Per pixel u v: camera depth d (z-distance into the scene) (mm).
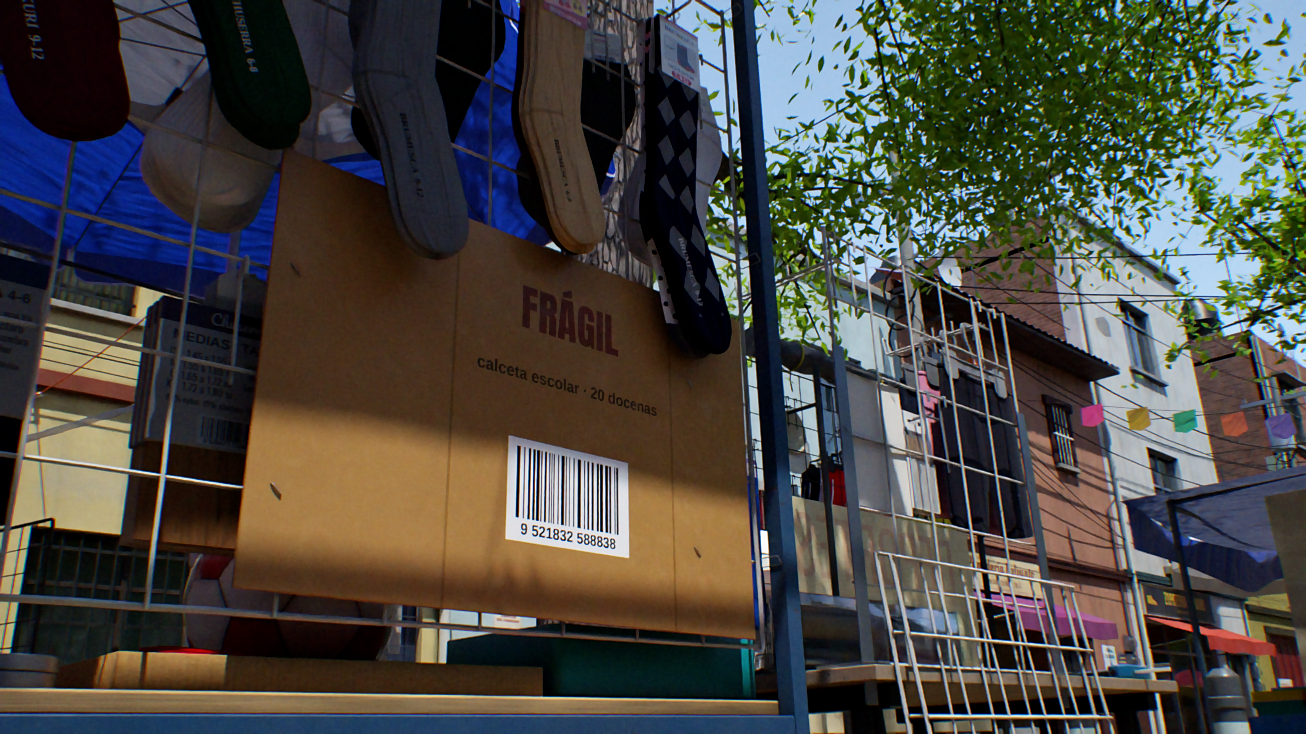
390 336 1006
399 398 995
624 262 3301
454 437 1026
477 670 1013
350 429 951
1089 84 5017
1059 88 5136
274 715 819
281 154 1015
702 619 1192
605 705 1073
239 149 979
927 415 1621
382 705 908
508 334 1108
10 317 817
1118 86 5162
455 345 1056
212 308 932
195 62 3229
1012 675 1507
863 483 1449
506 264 1132
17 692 728
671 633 1209
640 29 1381
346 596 906
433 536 981
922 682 1363
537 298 1149
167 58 3172
